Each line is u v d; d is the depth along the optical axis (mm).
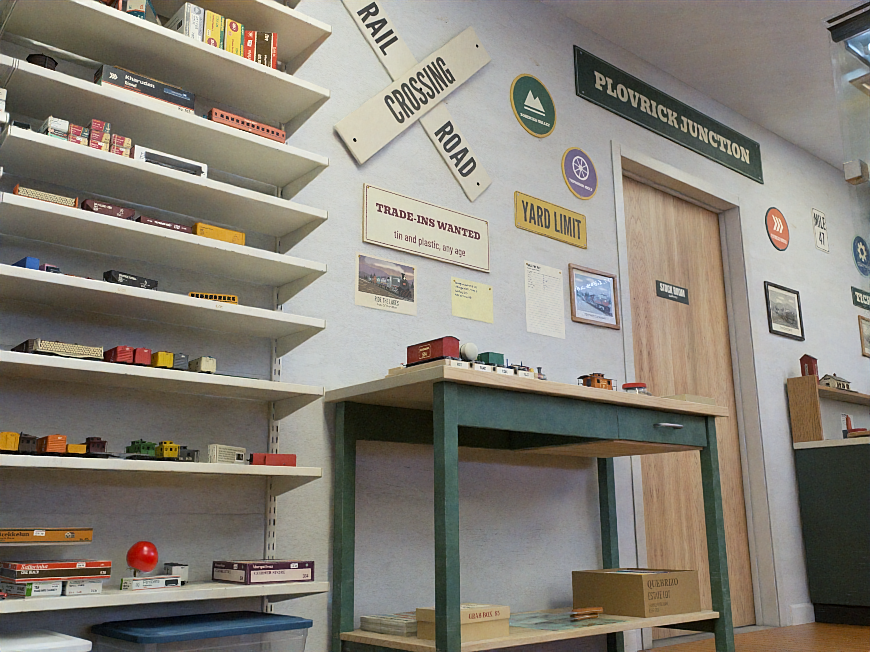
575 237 3439
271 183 2502
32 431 1972
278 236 2488
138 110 2057
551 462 3108
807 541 4157
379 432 2544
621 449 2849
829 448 4141
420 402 2521
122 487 2082
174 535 2145
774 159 4765
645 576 2641
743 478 4129
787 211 4751
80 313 2094
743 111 4571
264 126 2251
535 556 2966
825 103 4493
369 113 2809
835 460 4110
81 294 1944
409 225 2849
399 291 2781
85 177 2057
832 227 5107
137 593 1764
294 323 2190
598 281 3486
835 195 5223
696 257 4235
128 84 2080
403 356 2743
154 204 2233
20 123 1884
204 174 2116
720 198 4272
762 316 4342
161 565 2109
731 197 4344
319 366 2525
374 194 2774
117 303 2025
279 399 2345
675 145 4093
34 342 1798
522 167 3311
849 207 5330
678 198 4227
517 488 2970
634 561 3313
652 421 2701
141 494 2110
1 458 1679
